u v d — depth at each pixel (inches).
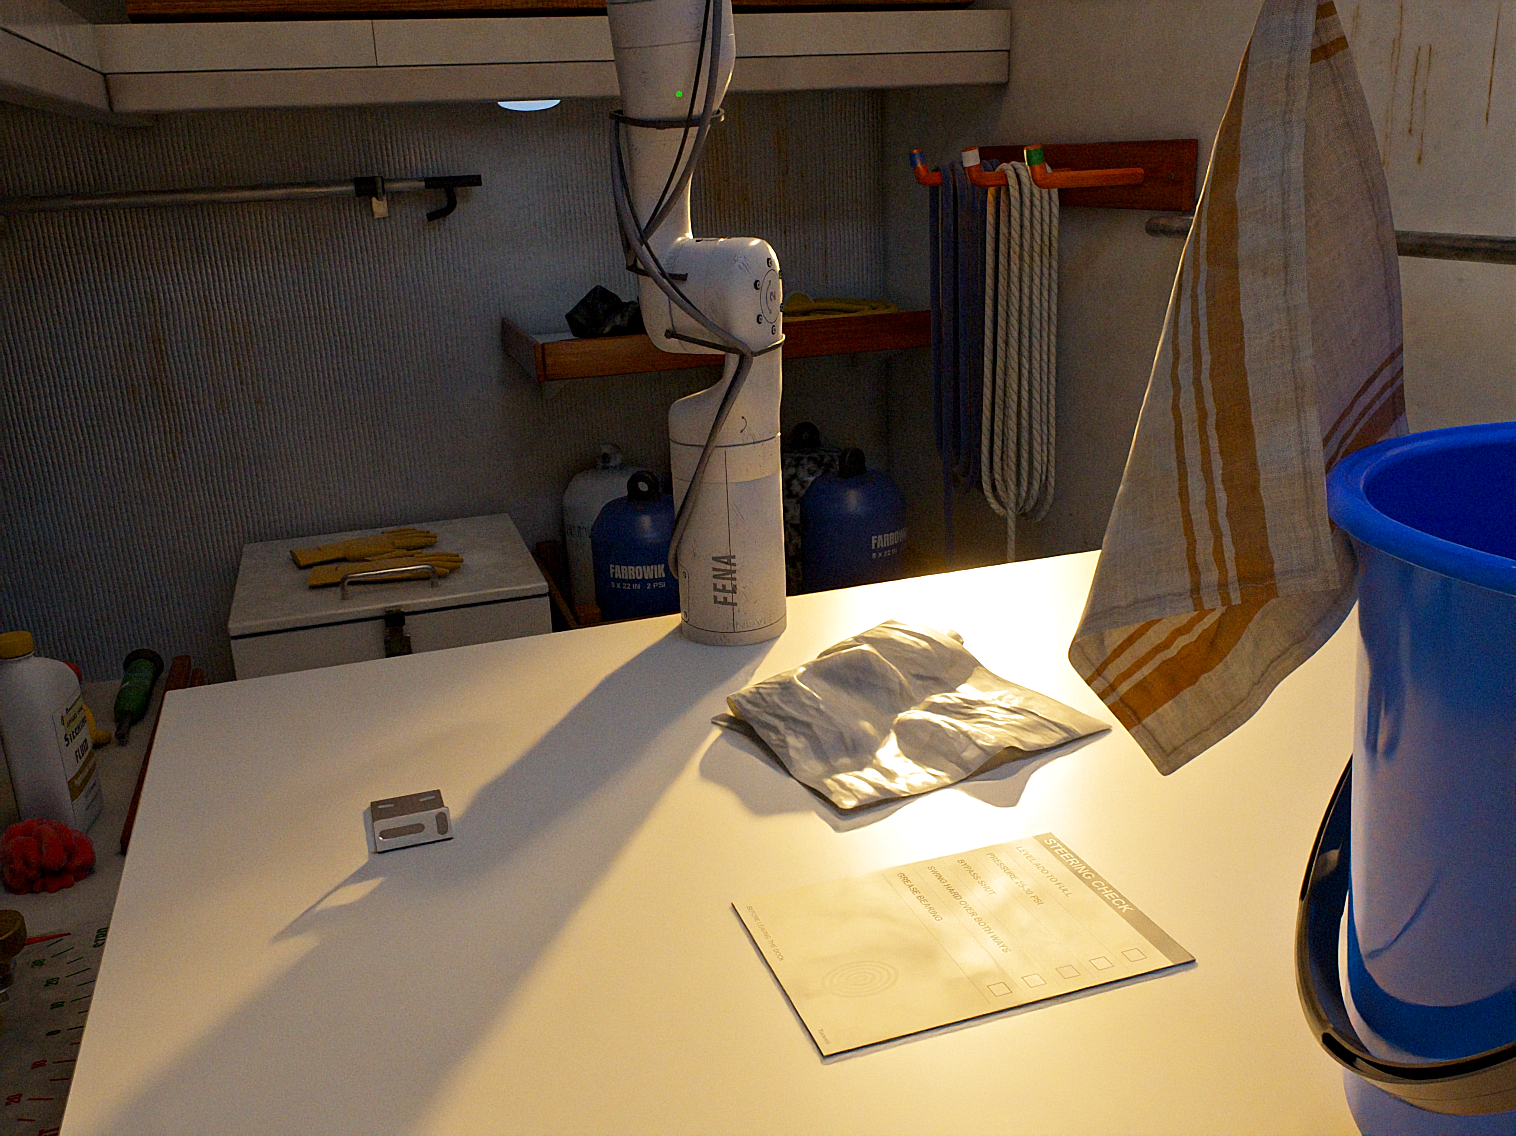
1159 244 70.75
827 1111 22.42
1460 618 16.98
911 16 80.44
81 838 52.46
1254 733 35.68
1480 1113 16.75
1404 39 53.25
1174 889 28.51
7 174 86.37
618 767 35.41
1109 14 72.35
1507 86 48.98
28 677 52.49
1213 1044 23.63
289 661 80.57
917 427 104.21
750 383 41.05
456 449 100.08
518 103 84.26
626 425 103.56
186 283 91.34
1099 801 32.42
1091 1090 22.63
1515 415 50.55
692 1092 23.03
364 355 96.20
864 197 104.31
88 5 104.16
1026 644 42.69
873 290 106.67
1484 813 17.25
